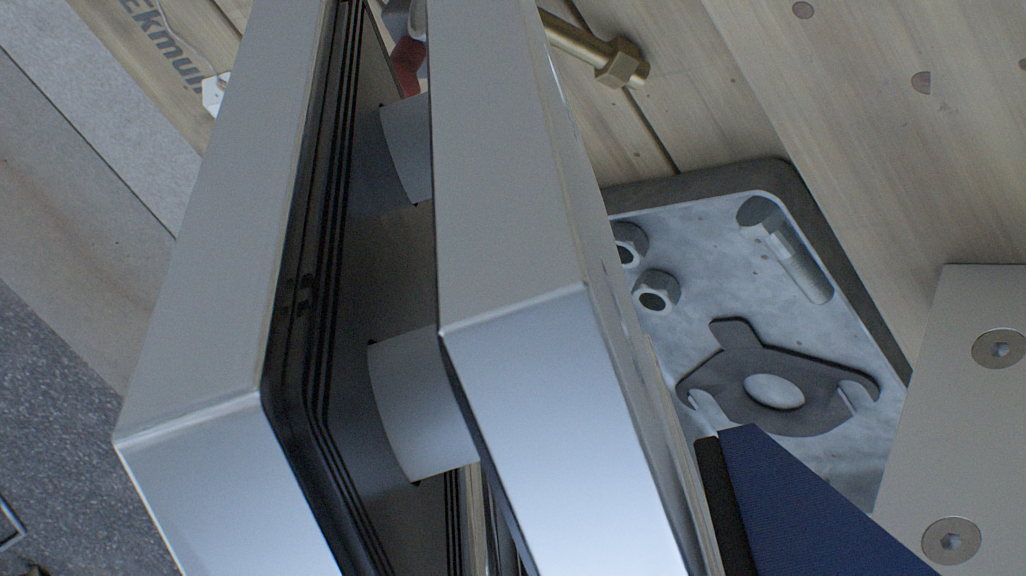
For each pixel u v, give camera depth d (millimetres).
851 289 815
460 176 97
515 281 81
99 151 1920
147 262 2092
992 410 331
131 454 81
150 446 81
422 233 153
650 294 910
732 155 808
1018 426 326
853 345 884
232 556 85
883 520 323
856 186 357
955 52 317
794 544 100
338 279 107
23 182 2056
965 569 307
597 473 83
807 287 834
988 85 320
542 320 79
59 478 2778
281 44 138
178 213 1956
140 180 1933
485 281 82
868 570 95
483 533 146
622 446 83
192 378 84
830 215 367
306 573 85
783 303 879
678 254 881
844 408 925
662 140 820
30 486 2860
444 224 91
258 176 109
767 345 914
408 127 150
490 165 97
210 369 84
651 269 900
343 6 153
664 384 183
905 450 332
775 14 327
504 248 85
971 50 315
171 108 962
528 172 94
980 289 355
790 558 99
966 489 320
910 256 368
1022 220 345
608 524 85
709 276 886
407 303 131
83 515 2870
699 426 997
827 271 796
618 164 847
